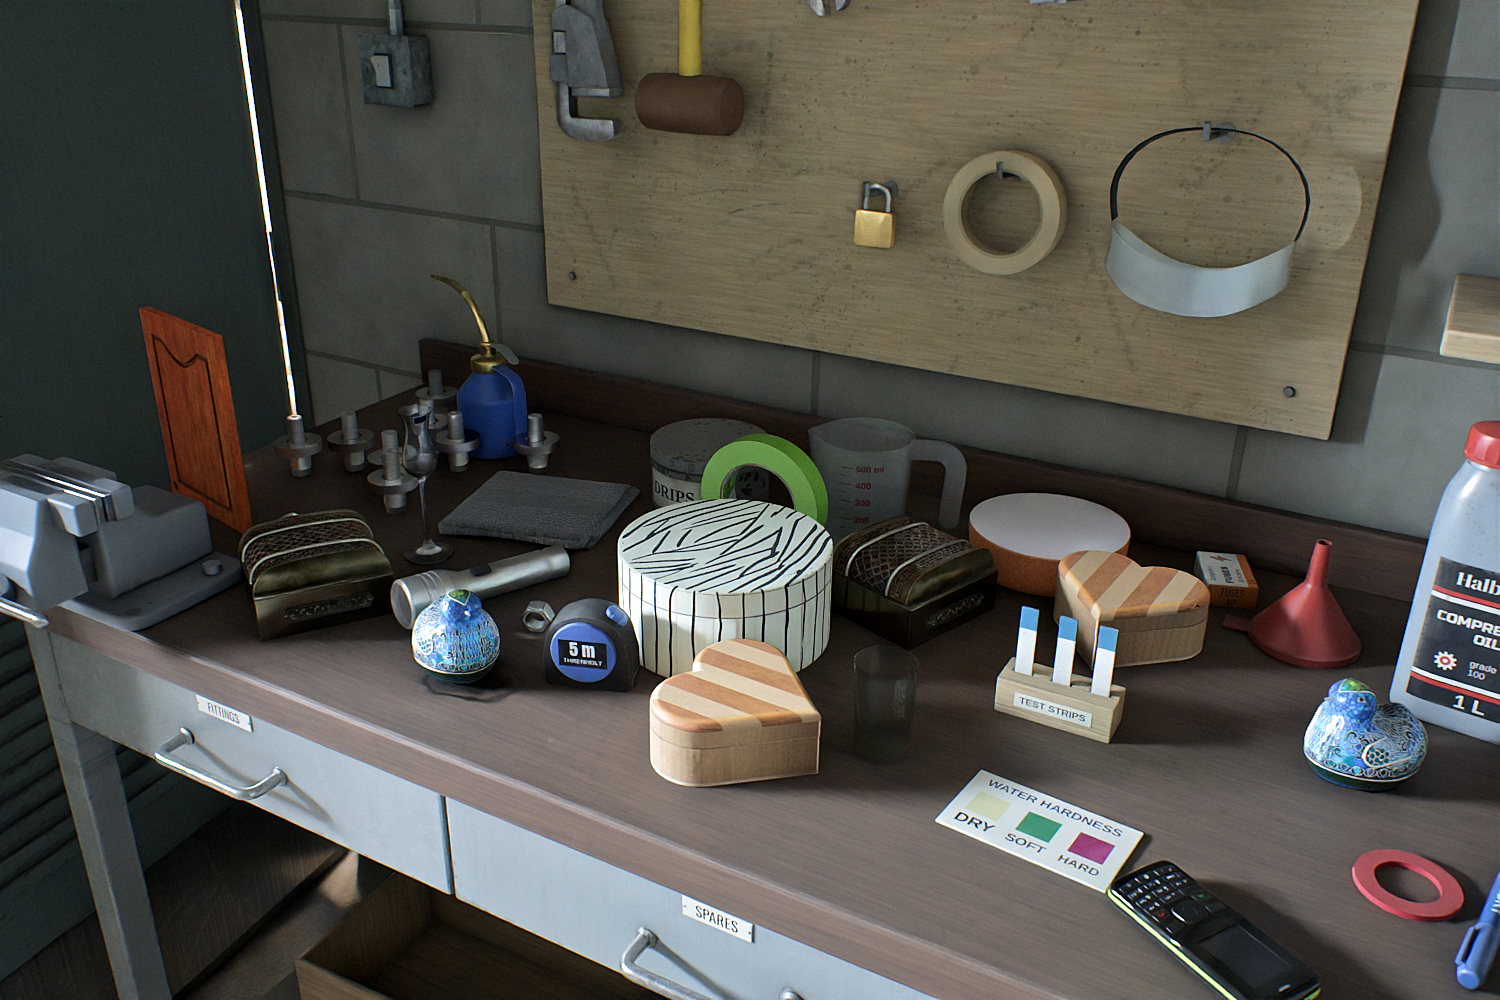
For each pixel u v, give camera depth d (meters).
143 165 1.548
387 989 1.621
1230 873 0.815
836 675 1.030
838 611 1.122
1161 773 0.913
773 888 0.803
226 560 1.175
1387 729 0.883
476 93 1.501
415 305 1.671
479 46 1.475
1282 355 1.132
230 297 1.713
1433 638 0.950
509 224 1.545
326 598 1.082
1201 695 1.008
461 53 1.491
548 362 1.582
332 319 1.760
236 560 1.175
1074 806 0.874
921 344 1.305
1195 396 1.183
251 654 1.050
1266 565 1.206
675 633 1.003
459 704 0.985
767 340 1.395
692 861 0.831
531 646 1.067
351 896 2.077
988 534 1.176
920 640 1.073
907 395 1.356
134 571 1.113
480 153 1.529
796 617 1.011
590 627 0.979
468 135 1.529
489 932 1.693
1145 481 1.258
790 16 1.251
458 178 1.560
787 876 0.809
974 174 1.170
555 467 1.426
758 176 1.330
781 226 1.337
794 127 1.290
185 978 1.854
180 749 1.161
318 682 1.012
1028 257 1.168
